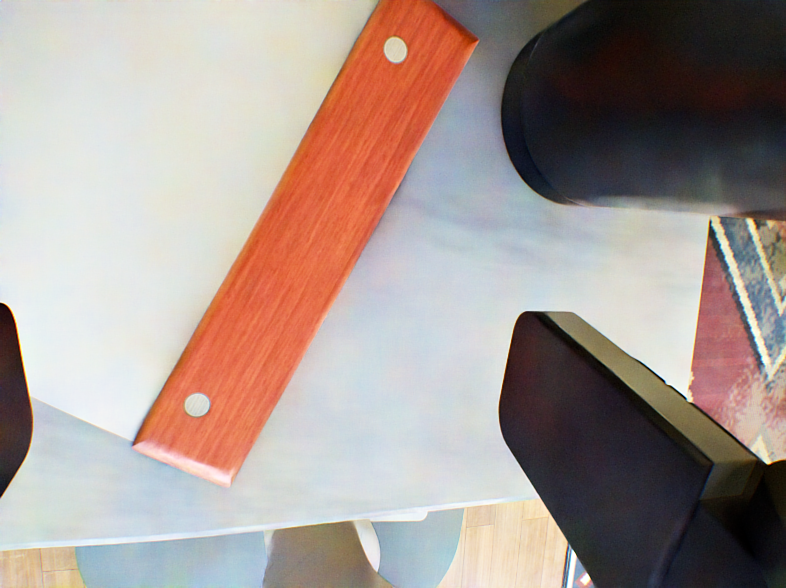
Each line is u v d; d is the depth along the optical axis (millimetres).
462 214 179
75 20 129
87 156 135
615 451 56
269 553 419
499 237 184
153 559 588
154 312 146
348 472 181
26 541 155
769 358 1223
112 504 161
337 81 141
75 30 130
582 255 194
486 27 171
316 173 142
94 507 159
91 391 144
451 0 167
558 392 67
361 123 144
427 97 148
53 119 132
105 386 145
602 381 58
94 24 131
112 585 580
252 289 142
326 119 141
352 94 142
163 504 165
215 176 145
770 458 1281
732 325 1170
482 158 178
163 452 143
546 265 191
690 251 208
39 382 140
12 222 132
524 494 203
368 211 148
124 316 144
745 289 1166
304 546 381
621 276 201
